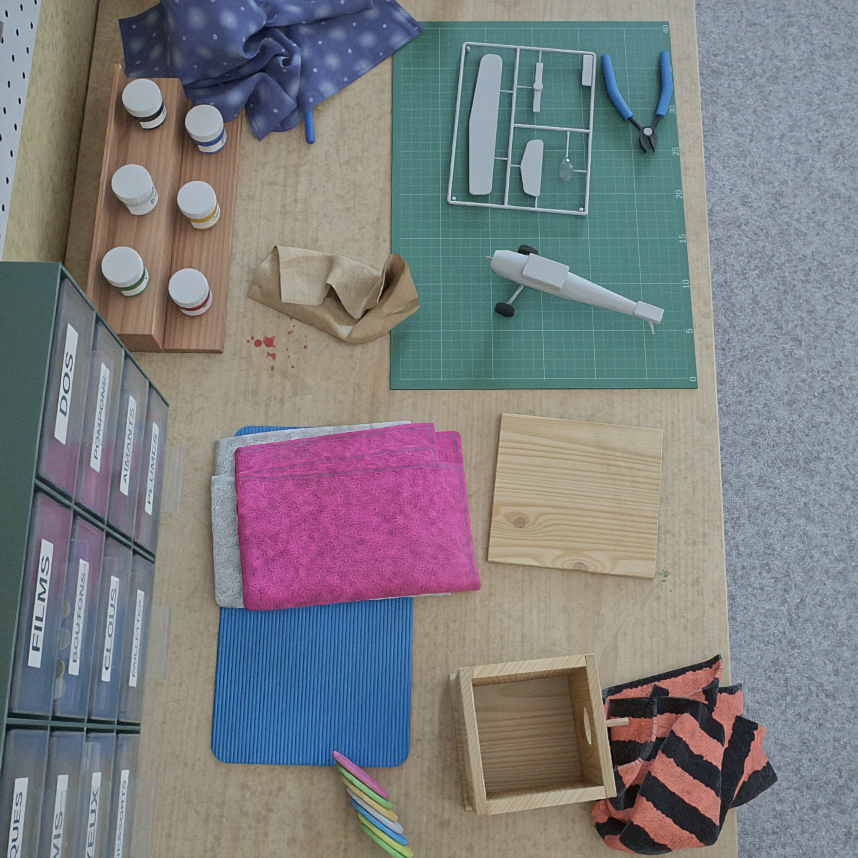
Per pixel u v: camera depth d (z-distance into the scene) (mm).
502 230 1117
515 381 1072
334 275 1068
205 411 1067
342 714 986
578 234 1115
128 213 1071
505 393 1072
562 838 959
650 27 1183
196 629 1010
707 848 956
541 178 1133
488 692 986
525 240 1113
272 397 1071
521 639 1007
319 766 976
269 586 984
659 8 1193
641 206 1124
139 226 1067
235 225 1122
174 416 1066
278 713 986
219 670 997
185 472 1051
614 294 1047
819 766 1682
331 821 964
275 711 987
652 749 954
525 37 1180
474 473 1050
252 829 962
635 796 947
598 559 1019
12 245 986
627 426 1054
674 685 987
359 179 1136
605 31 1182
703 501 1042
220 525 1017
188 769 976
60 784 696
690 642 1006
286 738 980
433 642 1006
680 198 1126
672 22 1188
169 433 1061
